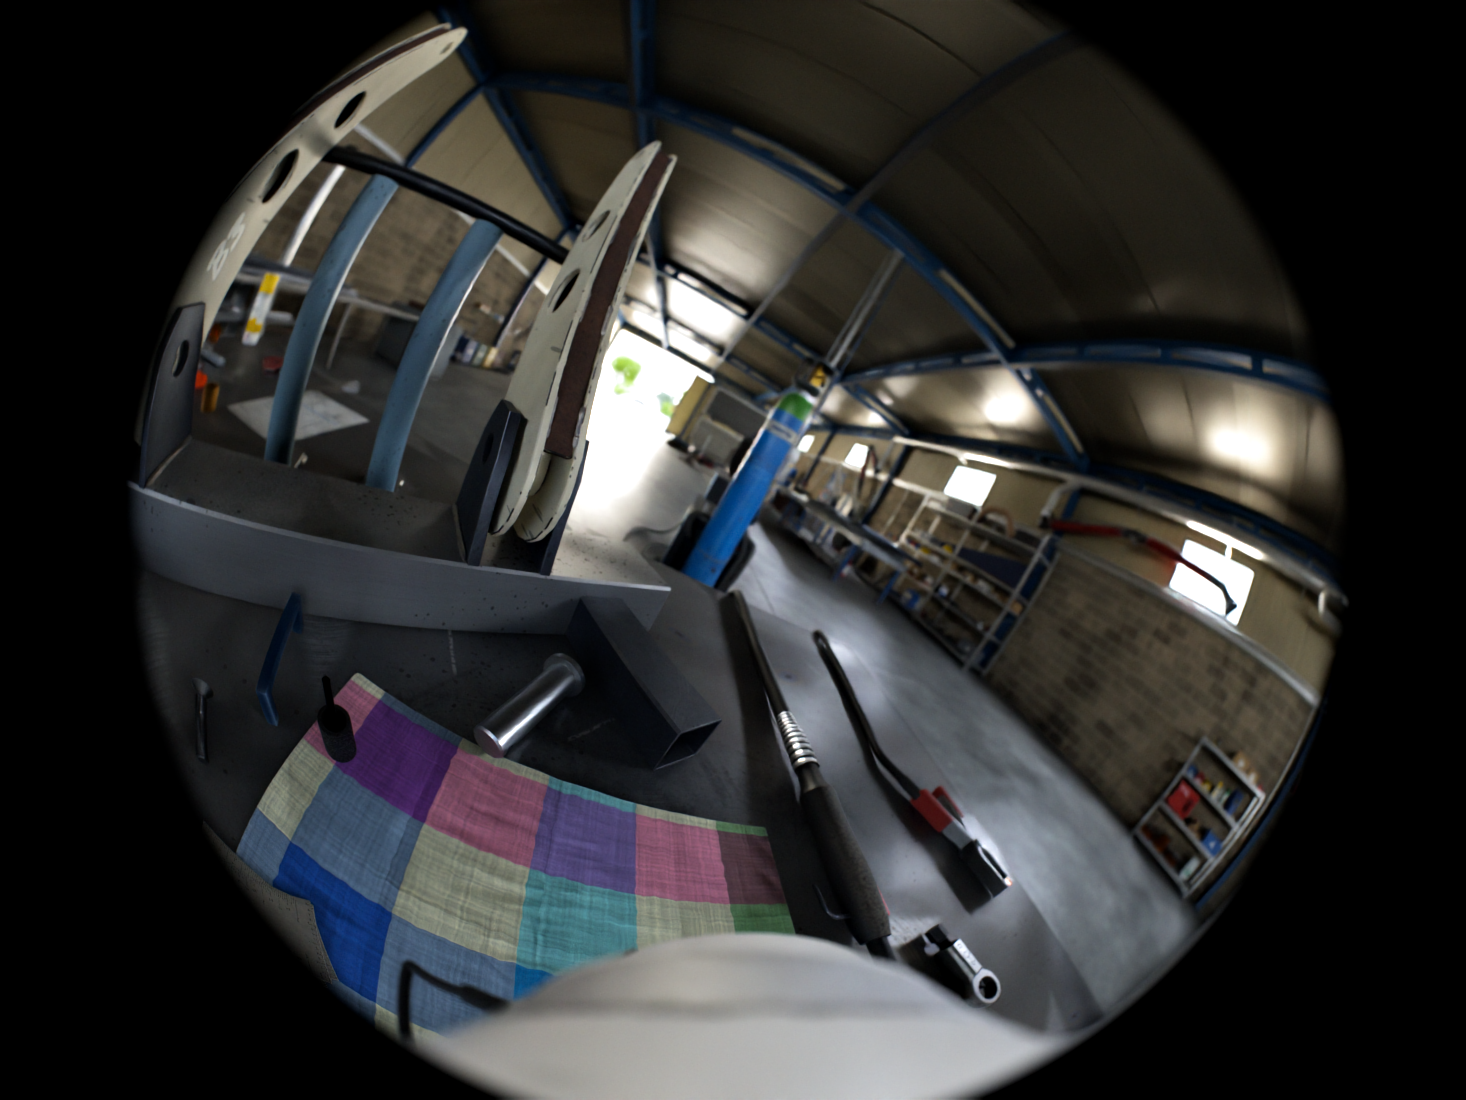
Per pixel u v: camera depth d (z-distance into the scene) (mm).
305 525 159
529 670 319
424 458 545
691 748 341
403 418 338
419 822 127
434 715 206
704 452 11710
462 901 99
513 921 107
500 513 293
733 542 2078
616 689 333
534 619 359
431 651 255
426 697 214
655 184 359
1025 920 195
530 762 230
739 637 656
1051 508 5431
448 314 316
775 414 1943
